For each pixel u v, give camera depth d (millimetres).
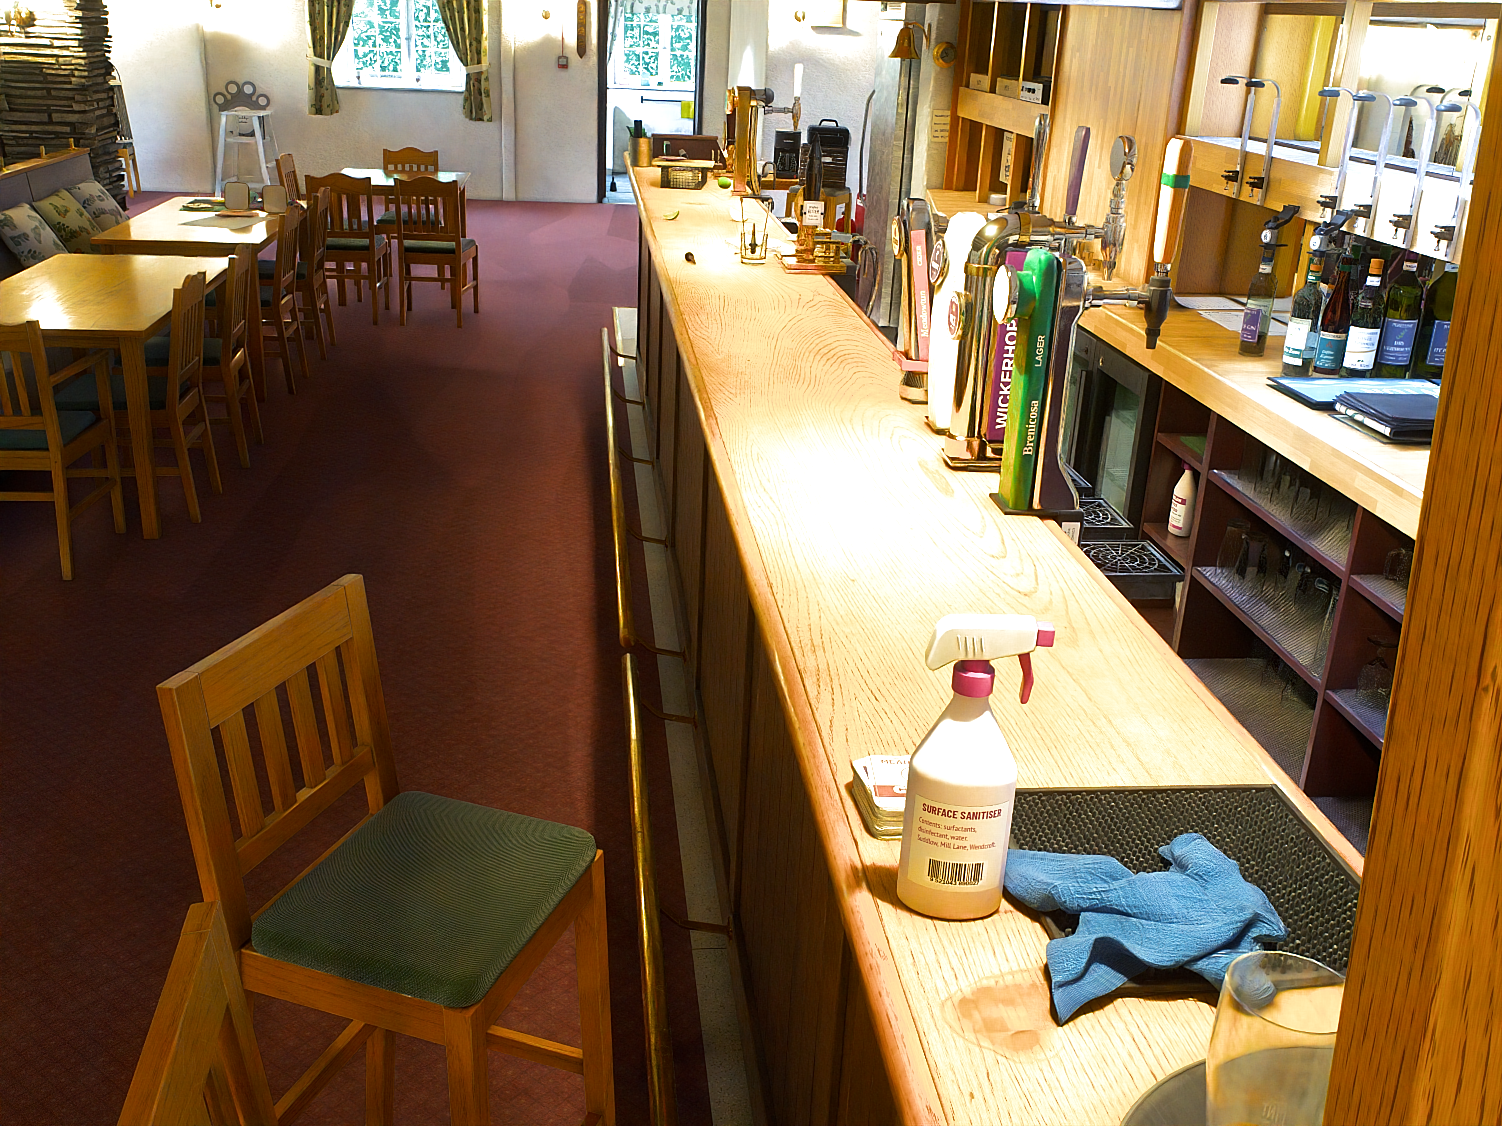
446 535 5134
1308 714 3826
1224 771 1442
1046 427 2126
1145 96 4992
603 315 8878
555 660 4201
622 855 3255
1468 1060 384
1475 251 361
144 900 3014
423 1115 2472
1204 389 3877
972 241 2265
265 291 6795
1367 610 3245
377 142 13429
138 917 2958
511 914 1785
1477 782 362
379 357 7594
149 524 4948
